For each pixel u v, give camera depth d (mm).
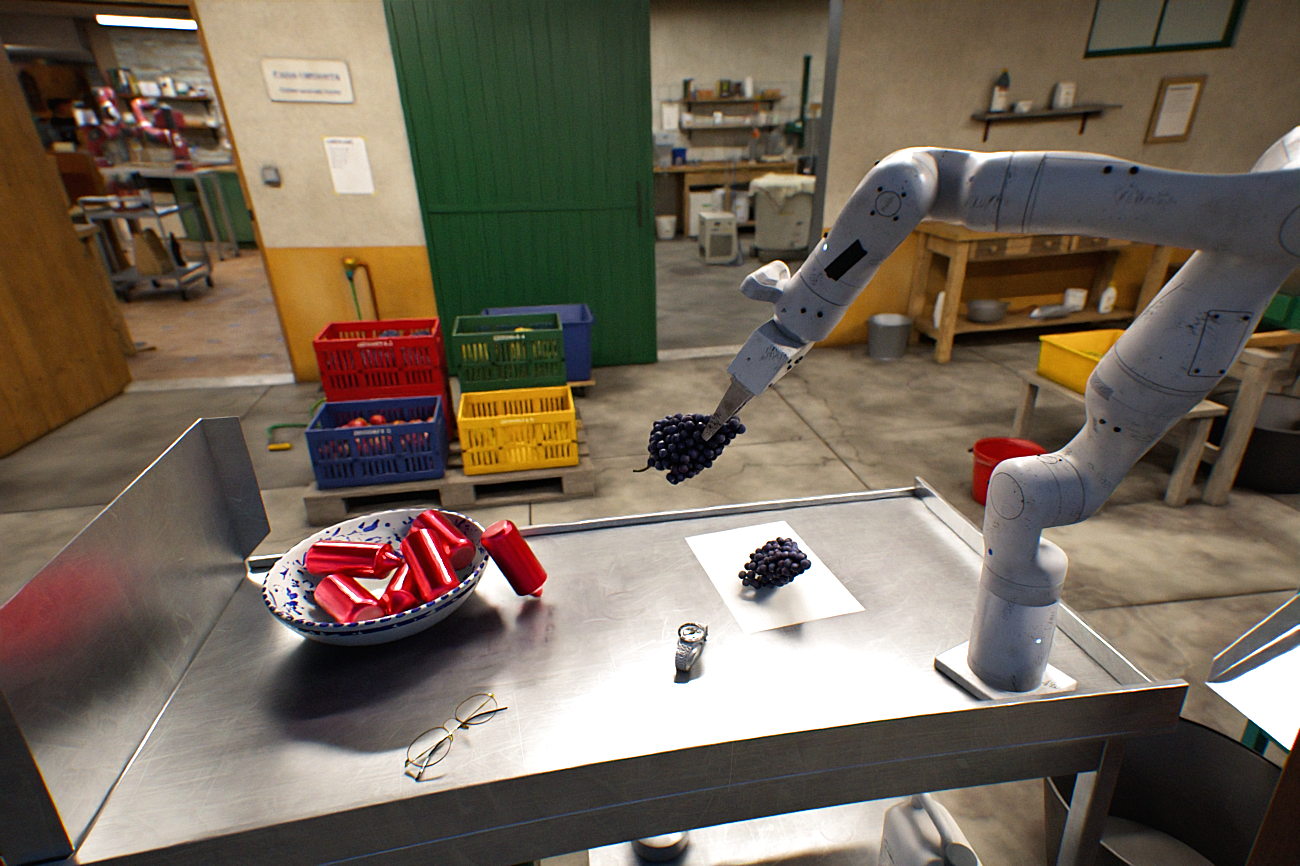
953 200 748
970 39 4788
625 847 1582
